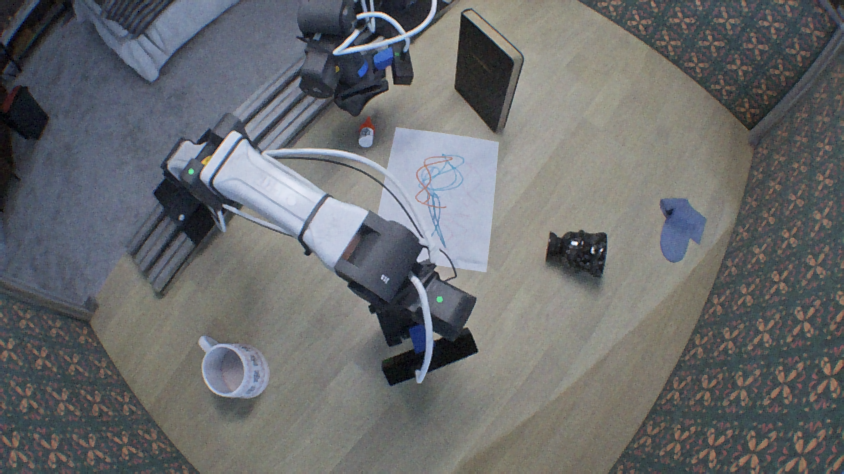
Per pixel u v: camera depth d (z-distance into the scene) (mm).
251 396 669
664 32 868
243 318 736
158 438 622
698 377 582
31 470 227
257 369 656
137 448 532
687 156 839
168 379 696
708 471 381
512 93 731
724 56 768
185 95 1896
